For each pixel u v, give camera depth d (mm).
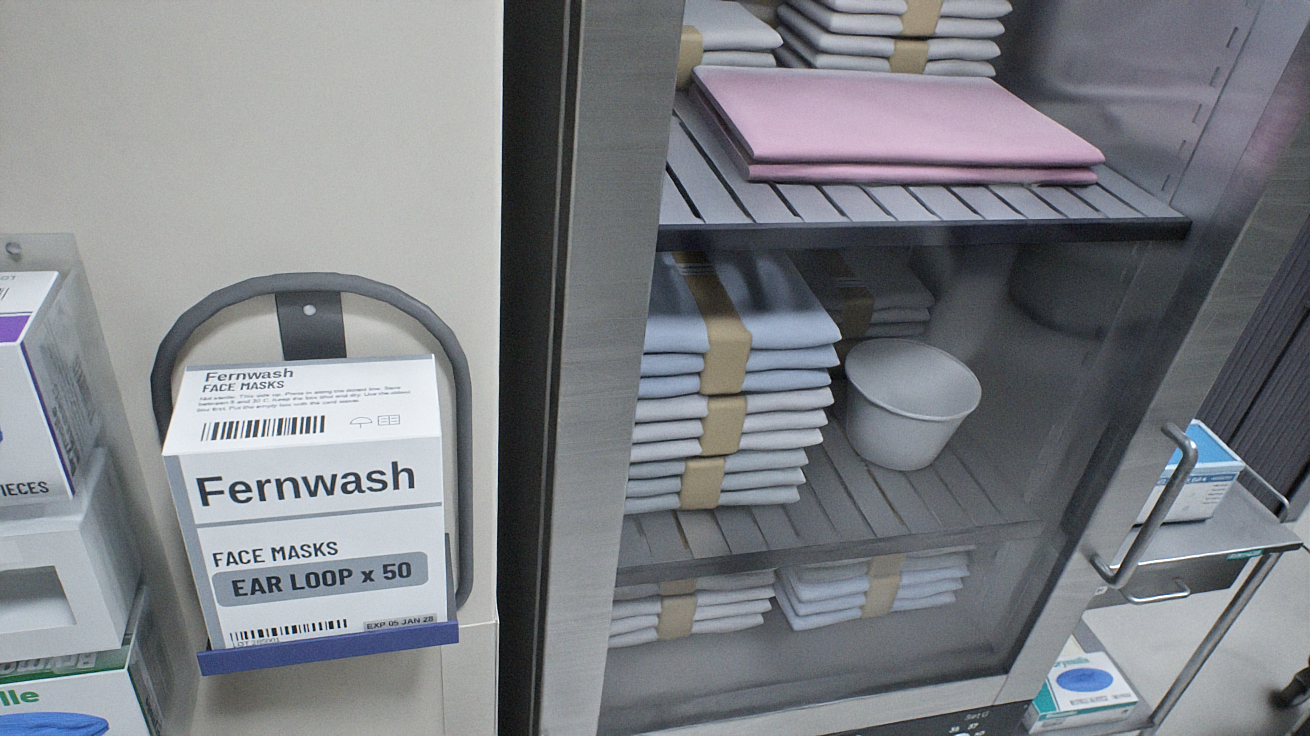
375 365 603
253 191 547
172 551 690
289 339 605
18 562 554
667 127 687
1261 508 1700
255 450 528
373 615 630
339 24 505
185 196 539
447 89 540
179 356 598
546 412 880
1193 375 1009
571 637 1010
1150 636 2555
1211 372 1014
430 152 560
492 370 665
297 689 813
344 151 546
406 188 569
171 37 489
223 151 530
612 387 819
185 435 529
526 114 888
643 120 679
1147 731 1976
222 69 504
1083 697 1906
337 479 554
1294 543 1629
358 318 614
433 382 595
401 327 626
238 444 527
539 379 902
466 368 639
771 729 1229
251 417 548
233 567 575
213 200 544
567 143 699
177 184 534
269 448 529
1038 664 1301
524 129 907
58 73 486
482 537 760
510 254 1086
